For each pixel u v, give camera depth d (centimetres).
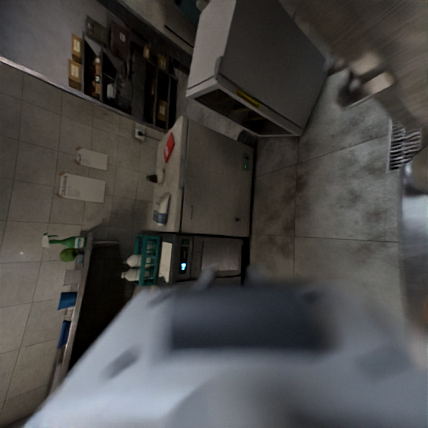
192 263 148.1
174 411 5.2
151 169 207.3
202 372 6.0
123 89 364.1
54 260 162.1
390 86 26.7
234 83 115.0
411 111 35.9
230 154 175.4
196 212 152.6
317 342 6.3
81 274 138.3
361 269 116.6
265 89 125.6
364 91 28.7
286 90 133.9
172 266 137.2
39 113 162.1
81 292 138.1
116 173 188.3
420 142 49.5
